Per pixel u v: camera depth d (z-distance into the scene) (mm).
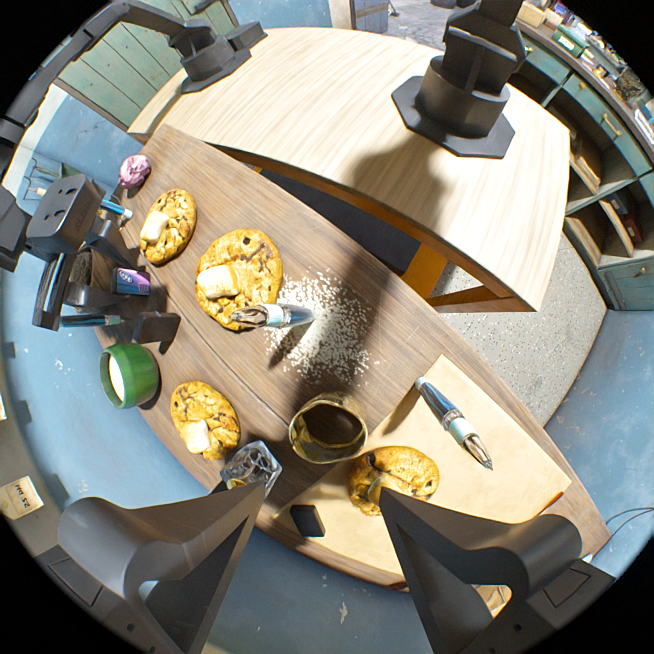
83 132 358
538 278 222
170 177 227
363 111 248
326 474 203
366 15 714
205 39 182
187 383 210
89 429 149
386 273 194
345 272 199
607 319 789
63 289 101
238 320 77
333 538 203
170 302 224
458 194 235
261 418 210
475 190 232
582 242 760
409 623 121
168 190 227
